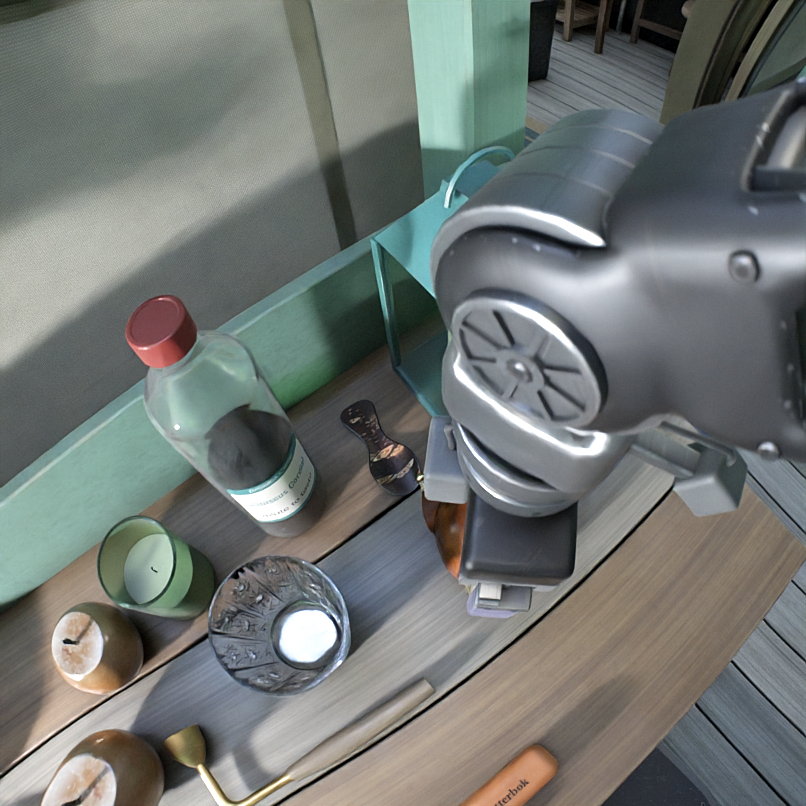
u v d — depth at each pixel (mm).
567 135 108
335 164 649
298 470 362
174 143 487
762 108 74
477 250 103
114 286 562
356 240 774
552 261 91
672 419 450
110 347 618
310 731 347
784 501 1182
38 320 516
